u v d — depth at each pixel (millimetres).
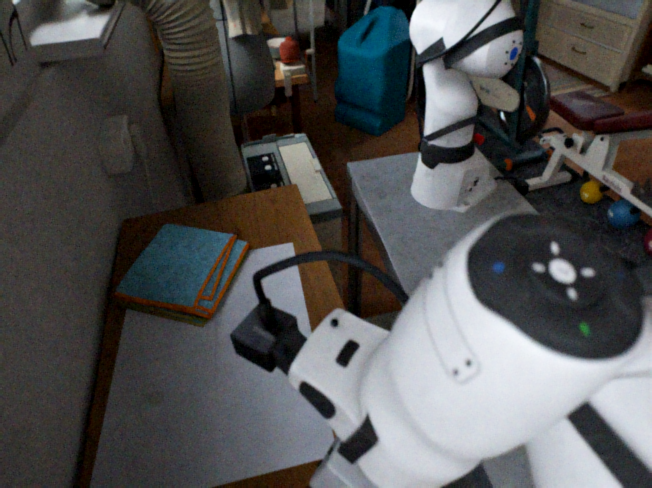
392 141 2813
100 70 865
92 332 576
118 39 1092
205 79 872
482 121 2766
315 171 1109
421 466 225
